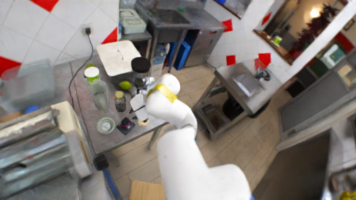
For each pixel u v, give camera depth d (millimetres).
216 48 2472
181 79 2309
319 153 1138
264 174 1719
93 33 811
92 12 704
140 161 1387
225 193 178
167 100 373
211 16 2240
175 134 262
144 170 1347
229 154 1785
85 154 450
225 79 1286
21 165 237
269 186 1363
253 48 1928
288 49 3688
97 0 665
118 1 749
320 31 2767
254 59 1824
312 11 2734
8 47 475
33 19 493
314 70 5513
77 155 400
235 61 2255
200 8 2304
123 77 905
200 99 1693
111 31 895
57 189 306
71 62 824
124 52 902
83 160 399
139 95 507
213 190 177
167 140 254
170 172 205
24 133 330
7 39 446
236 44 2129
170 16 1948
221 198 173
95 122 675
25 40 532
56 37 664
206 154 1683
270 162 1919
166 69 2330
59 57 774
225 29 2148
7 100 512
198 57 2434
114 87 837
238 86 1295
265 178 1599
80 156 402
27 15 455
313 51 1300
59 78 727
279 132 2394
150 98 365
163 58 1907
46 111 427
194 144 259
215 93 1812
